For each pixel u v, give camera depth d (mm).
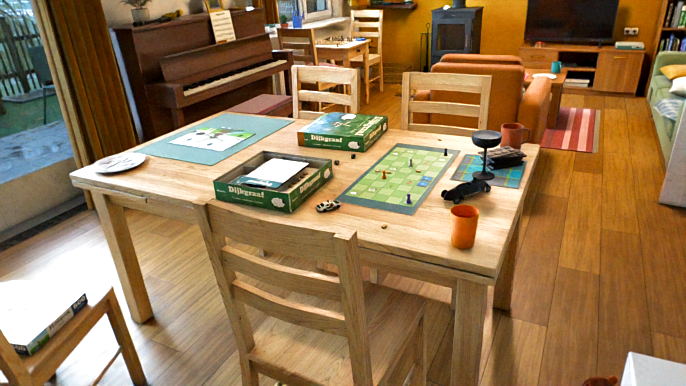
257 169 1578
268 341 1331
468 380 1340
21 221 3025
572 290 2162
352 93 2370
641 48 4733
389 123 4589
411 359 1835
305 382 1233
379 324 1371
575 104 4853
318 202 1459
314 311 1062
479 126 2122
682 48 4666
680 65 3860
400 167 1671
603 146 3757
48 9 2555
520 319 2006
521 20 5482
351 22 5585
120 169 1787
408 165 1680
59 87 2754
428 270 1191
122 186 1658
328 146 1878
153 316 2147
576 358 1796
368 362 1086
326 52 4747
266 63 3879
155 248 2687
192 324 2084
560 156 3615
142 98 3125
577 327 1945
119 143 3052
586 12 4954
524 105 2912
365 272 2373
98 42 2834
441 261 1161
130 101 3194
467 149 1804
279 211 1418
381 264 1339
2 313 1435
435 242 1216
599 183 3155
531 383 1701
